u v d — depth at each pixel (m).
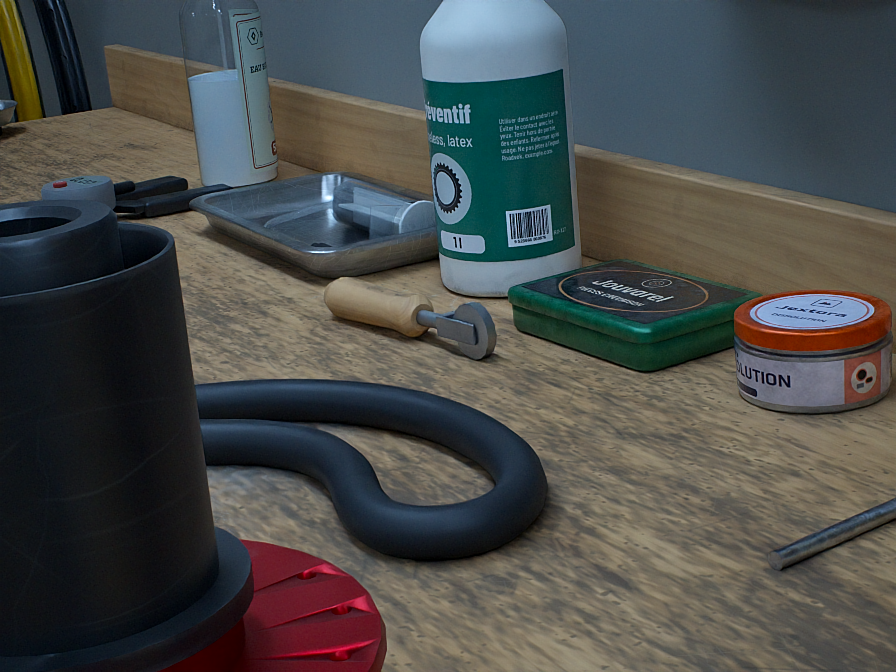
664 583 0.651
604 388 0.874
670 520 0.708
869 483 0.727
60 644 0.171
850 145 0.909
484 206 1.032
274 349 0.992
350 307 1.013
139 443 0.171
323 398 0.849
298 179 1.342
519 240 1.036
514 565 0.679
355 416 0.842
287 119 1.527
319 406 0.850
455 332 0.941
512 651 0.610
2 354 0.162
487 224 1.035
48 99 2.287
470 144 1.023
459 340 0.939
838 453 0.762
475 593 0.658
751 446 0.779
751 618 0.618
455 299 1.060
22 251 0.166
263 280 1.148
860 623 0.607
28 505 0.167
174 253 0.177
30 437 0.165
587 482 0.755
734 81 0.984
